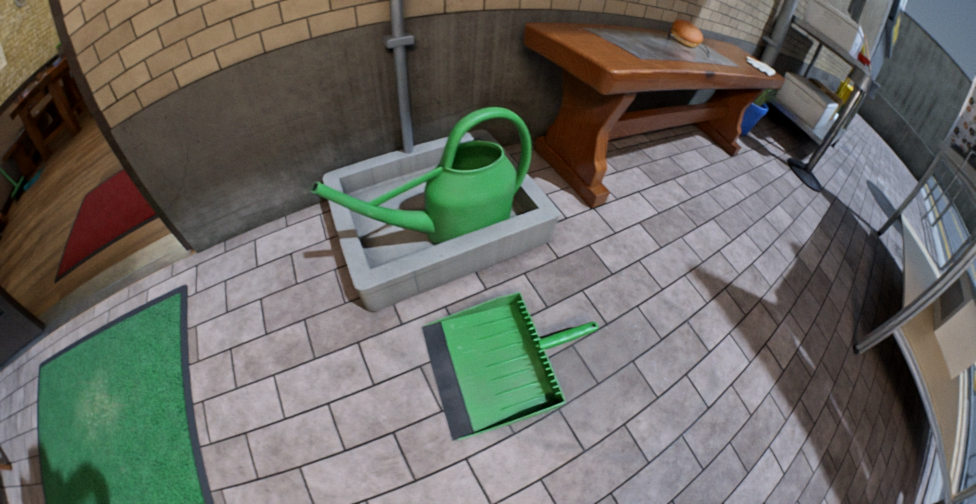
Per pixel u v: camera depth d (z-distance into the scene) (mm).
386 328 679
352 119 735
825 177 1287
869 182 1468
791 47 1329
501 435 568
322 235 811
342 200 540
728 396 607
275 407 558
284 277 732
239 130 596
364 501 478
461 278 761
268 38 489
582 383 632
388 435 555
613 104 694
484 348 664
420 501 489
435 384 619
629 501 491
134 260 716
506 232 716
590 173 869
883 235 1076
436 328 682
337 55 593
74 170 1034
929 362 364
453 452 546
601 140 802
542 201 778
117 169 996
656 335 697
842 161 1530
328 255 776
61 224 783
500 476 524
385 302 687
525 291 750
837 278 836
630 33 733
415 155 861
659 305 744
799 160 1327
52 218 803
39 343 464
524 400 606
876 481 371
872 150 2134
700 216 939
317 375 608
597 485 513
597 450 553
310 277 737
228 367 590
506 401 604
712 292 773
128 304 633
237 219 760
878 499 328
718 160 1155
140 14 282
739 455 524
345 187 827
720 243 878
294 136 687
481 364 645
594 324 648
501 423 579
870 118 3212
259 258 758
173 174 562
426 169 916
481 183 638
